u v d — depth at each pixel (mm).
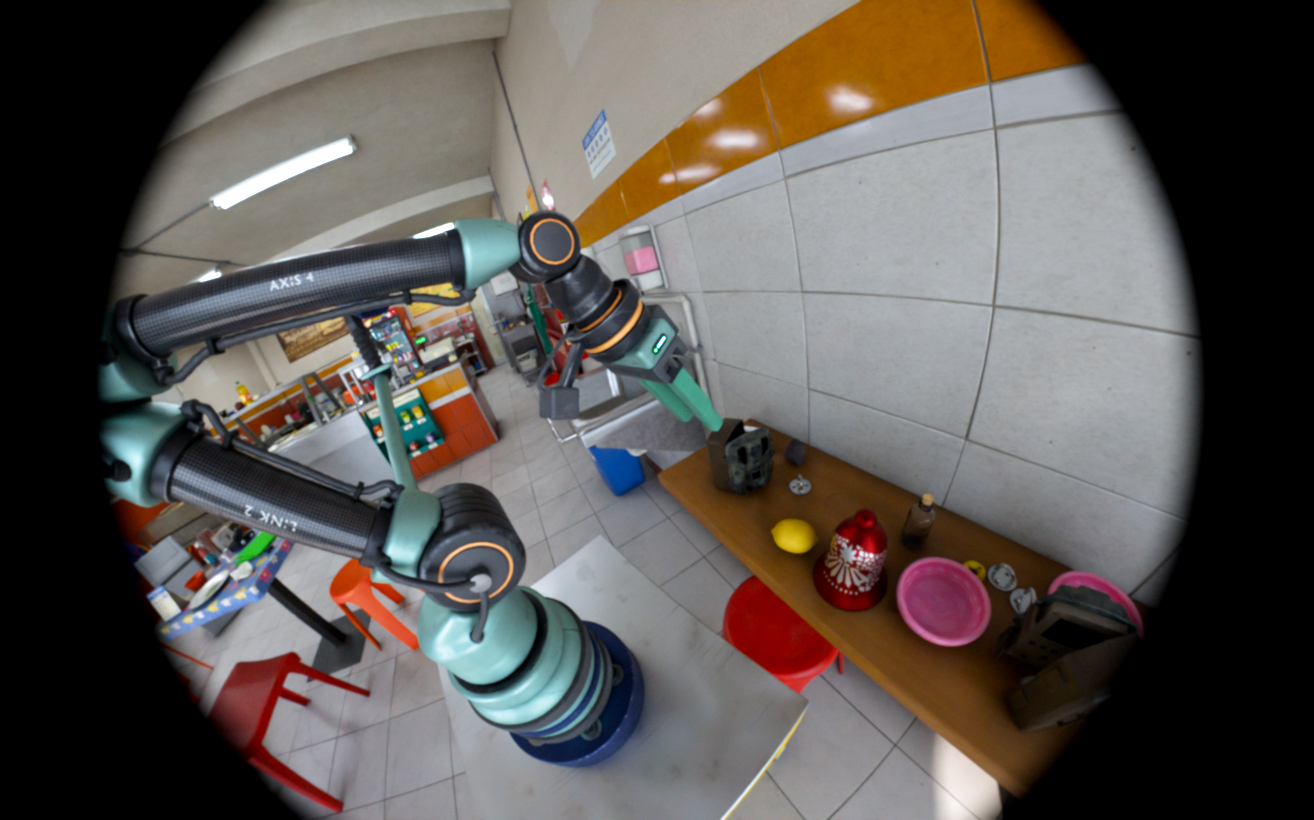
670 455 1557
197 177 772
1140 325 122
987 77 151
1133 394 139
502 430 3210
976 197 223
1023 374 245
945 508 393
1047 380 221
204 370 2652
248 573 644
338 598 884
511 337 4165
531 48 918
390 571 130
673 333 241
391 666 962
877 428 478
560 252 184
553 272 188
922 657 234
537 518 1802
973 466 335
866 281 396
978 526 336
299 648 1002
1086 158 116
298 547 1927
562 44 734
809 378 582
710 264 695
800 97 330
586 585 451
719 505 571
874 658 258
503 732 254
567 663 215
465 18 836
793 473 587
